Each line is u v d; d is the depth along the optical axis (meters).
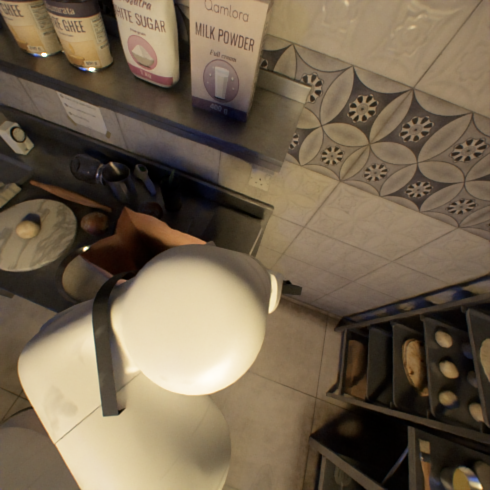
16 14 0.414
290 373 1.525
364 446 1.390
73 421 0.097
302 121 0.623
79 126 0.947
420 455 0.764
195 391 0.093
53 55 0.488
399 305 1.310
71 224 0.813
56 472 0.160
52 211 0.825
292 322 1.696
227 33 0.355
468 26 0.381
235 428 1.330
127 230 0.570
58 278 0.723
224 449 0.117
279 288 0.240
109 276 0.525
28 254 0.736
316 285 1.461
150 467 0.095
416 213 0.746
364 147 0.624
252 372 1.490
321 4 0.422
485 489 0.720
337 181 0.748
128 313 0.099
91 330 0.103
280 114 0.519
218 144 0.455
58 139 1.018
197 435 0.110
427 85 0.468
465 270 0.887
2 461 0.150
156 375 0.095
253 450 1.293
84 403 0.099
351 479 1.130
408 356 1.074
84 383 0.101
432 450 0.783
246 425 1.346
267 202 0.953
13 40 0.494
